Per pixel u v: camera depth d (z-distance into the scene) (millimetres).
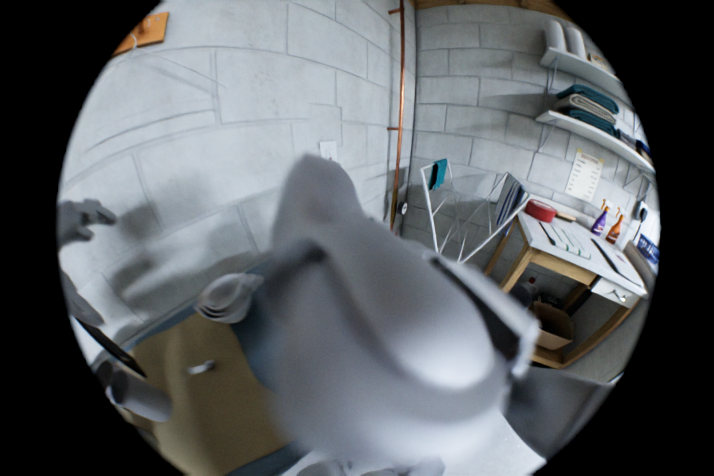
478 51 583
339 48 430
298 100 422
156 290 254
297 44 326
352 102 588
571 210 605
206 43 168
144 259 224
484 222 1060
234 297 220
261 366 188
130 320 185
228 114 296
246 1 155
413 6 578
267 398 149
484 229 1079
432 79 849
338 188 76
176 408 89
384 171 970
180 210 282
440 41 672
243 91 296
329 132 566
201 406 110
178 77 167
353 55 486
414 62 826
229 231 401
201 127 261
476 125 835
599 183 424
